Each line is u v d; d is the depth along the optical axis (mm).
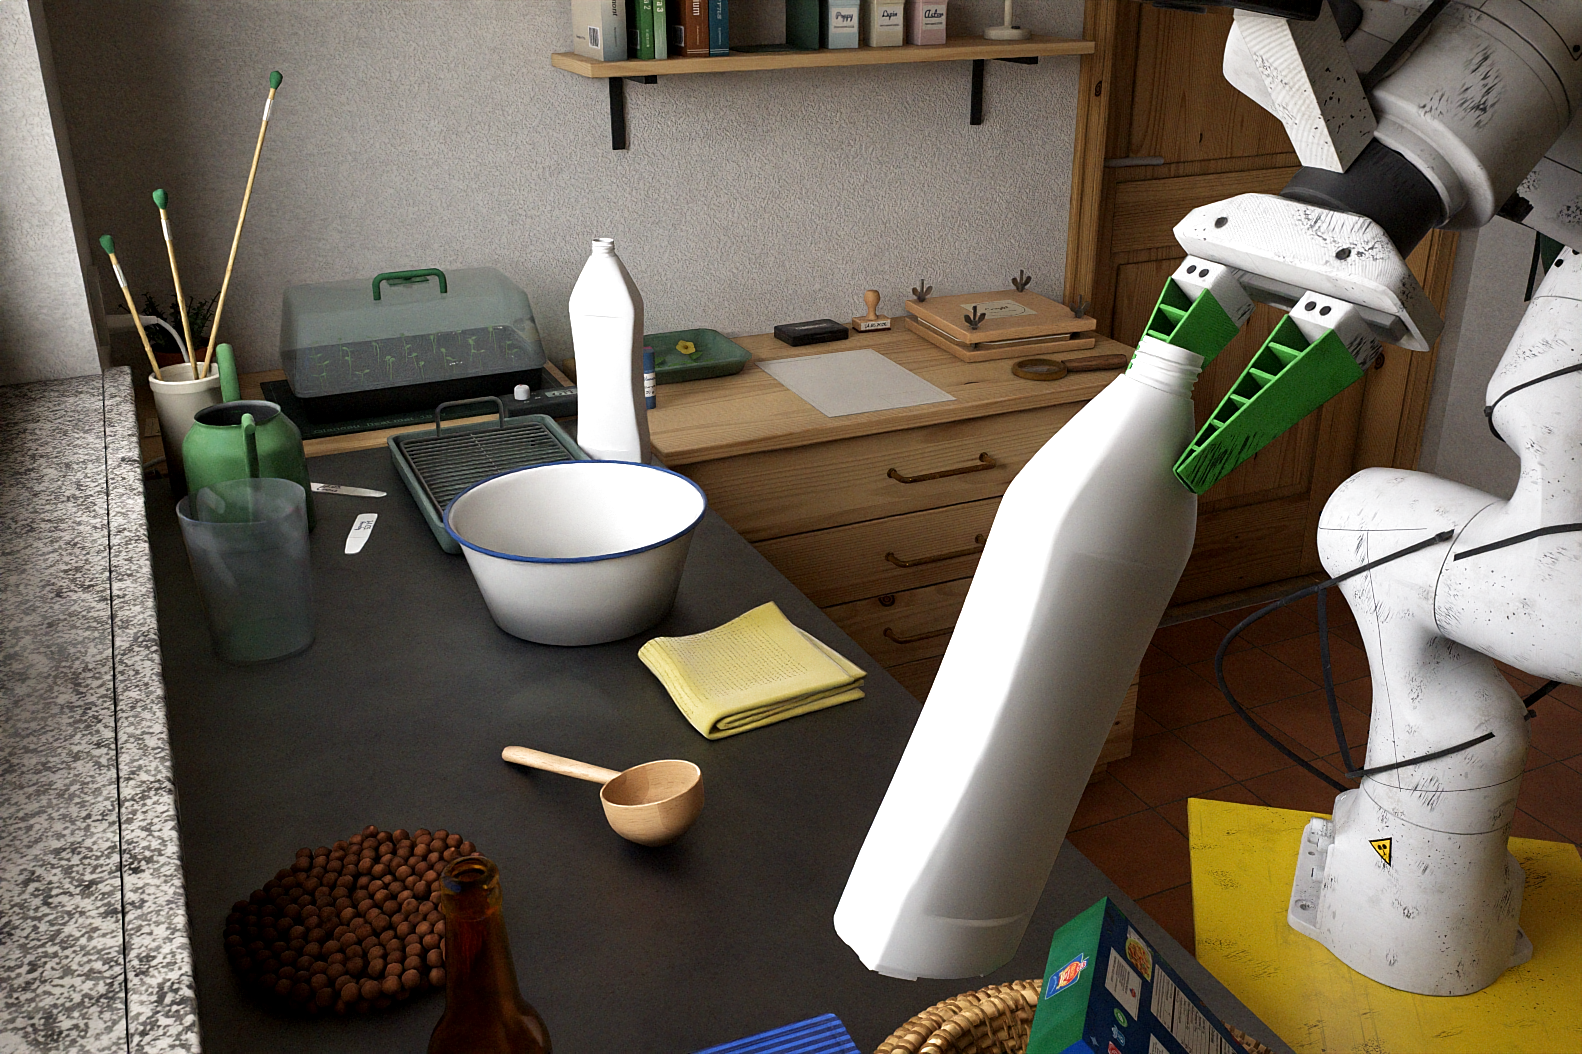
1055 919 954
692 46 2057
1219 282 589
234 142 2015
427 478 1709
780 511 2053
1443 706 1046
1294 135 560
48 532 1204
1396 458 3259
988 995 809
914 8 2235
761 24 2276
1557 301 1000
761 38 2284
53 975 696
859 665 1281
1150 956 728
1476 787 1044
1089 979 667
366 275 2157
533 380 1990
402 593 1423
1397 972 1106
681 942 934
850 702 1220
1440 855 1071
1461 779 1044
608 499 1466
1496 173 542
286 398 1997
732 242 2388
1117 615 566
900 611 2210
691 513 1387
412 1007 879
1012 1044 795
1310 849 1261
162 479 1719
